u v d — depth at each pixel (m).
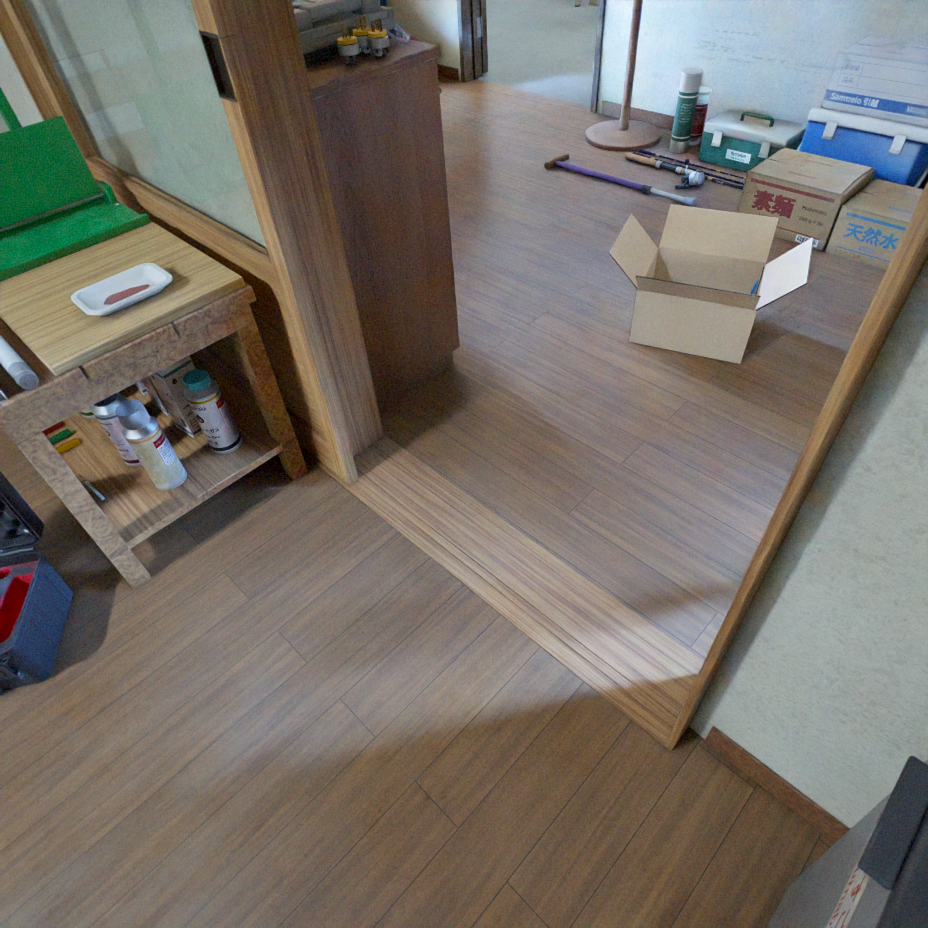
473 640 1.199
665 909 0.893
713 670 0.857
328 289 1.258
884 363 0.507
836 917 0.566
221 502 1.480
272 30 0.950
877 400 0.528
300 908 0.918
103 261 1.215
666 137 2.896
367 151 1.248
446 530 1.385
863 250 2.024
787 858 0.928
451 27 3.513
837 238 2.059
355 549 1.363
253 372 1.280
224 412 1.354
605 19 2.890
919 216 0.388
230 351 1.608
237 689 1.157
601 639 1.186
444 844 0.965
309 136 1.074
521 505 1.423
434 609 1.250
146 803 1.029
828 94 2.185
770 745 0.924
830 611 0.695
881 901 0.476
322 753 1.069
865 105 2.128
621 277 2.074
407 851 0.961
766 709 0.881
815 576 0.683
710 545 1.319
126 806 1.028
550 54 3.955
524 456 1.529
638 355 1.780
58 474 1.086
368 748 1.070
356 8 1.214
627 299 1.982
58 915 0.929
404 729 1.089
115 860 0.974
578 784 1.013
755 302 1.539
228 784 1.043
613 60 2.969
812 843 0.939
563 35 4.259
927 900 0.418
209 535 1.413
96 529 1.191
